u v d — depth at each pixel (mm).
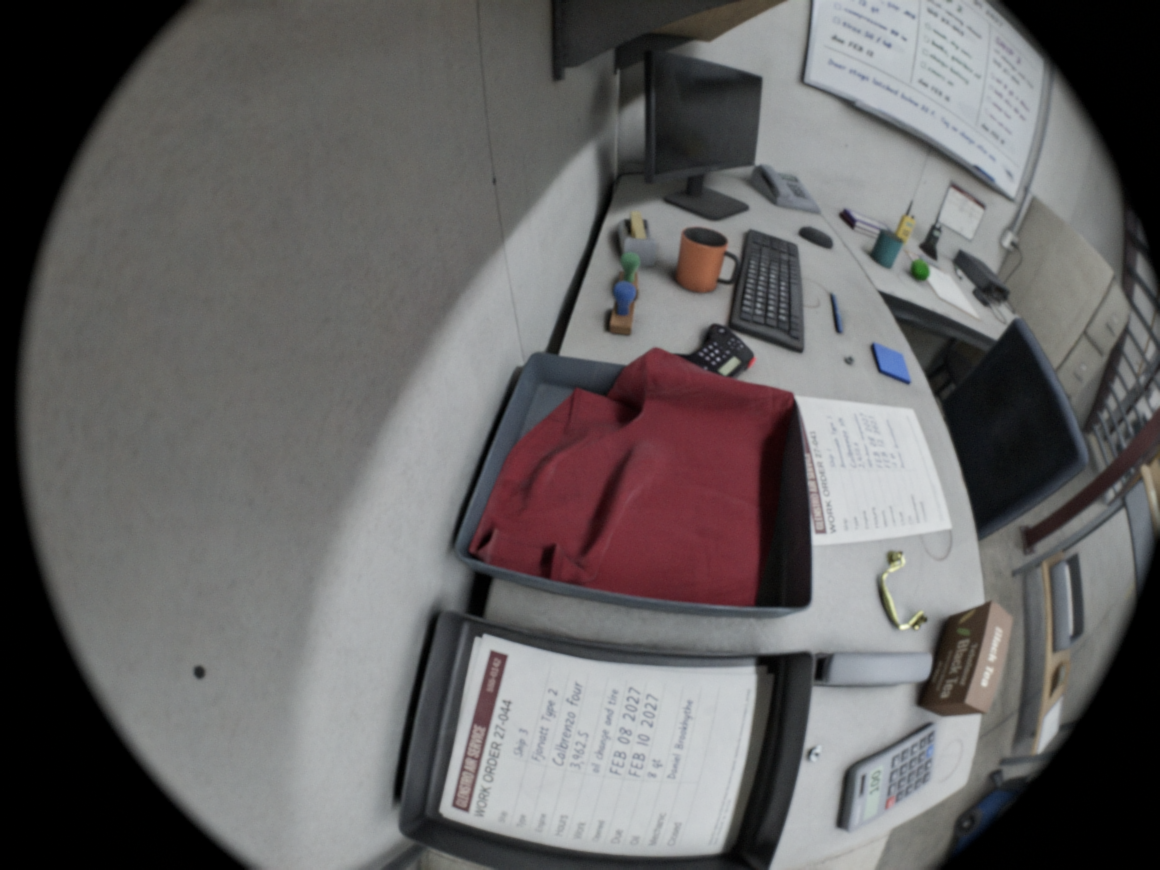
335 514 162
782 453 401
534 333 523
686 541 350
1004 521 375
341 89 94
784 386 481
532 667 272
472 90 202
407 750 198
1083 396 985
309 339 134
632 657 282
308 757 90
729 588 318
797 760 165
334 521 161
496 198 310
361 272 161
